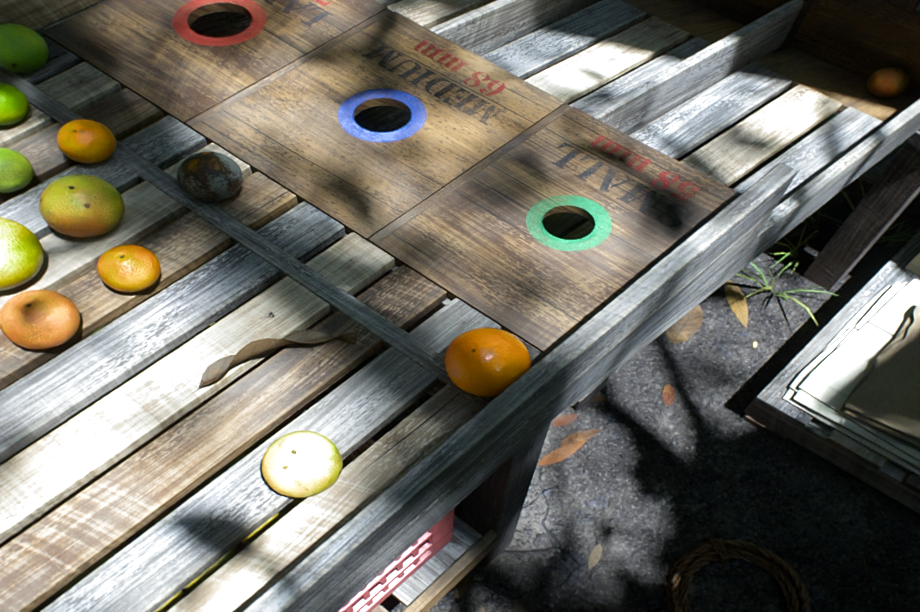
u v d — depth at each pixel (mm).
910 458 1524
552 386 808
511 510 1273
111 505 790
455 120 1054
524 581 1522
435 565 1256
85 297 908
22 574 757
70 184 903
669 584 1512
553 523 1577
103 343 879
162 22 1136
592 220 990
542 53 1383
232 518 785
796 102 1380
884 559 1558
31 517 792
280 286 920
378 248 950
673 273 846
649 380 1738
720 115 1332
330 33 1132
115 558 765
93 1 1142
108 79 1079
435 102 1070
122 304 905
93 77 1081
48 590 752
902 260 1778
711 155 1264
